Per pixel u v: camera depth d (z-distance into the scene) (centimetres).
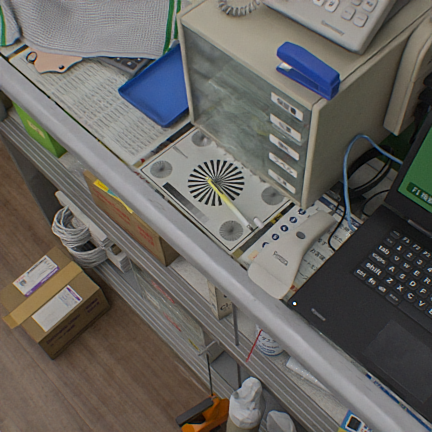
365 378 85.8
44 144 151.4
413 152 92.0
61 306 178.2
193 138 112.7
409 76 90.5
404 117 98.0
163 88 118.2
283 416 149.3
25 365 185.2
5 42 128.3
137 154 111.3
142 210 104.8
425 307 89.4
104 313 193.1
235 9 90.0
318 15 84.6
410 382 83.6
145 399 177.6
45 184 191.2
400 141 188.3
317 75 78.7
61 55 124.7
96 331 190.0
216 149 111.0
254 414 122.1
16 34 126.8
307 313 90.0
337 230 100.3
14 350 188.0
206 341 158.5
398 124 99.4
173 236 101.4
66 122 115.1
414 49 86.8
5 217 215.3
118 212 131.7
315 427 113.6
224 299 119.0
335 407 115.0
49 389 180.8
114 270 192.2
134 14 127.5
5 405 178.9
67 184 147.5
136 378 181.1
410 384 83.5
